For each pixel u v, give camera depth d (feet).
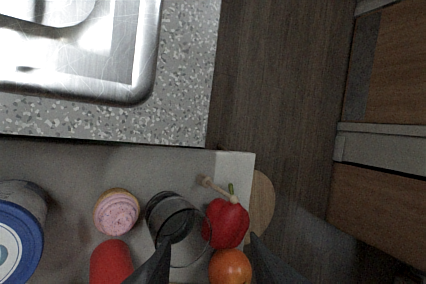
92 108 0.523
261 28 4.361
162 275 0.457
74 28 0.499
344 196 5.511
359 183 5.234
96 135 0.532
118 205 0.955
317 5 4.991
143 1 0.541
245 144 4.457
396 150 4.627
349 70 5.618
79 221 1.039
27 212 0.655
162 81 0.591
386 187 4.768
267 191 2.855
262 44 4.409
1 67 0.436
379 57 5.055
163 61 0.587
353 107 5.454
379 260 7.408
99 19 0.511
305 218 5.524
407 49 4.631
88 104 0.518
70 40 0.485
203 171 1.311
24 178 0.931
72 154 1.000
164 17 0.577
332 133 5.679
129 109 0.560
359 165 5.786
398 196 4.582
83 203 1.040
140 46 0.547
